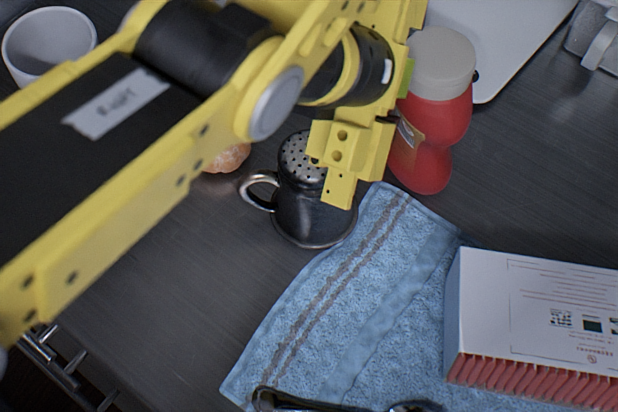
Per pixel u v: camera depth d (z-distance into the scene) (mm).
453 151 746
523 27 809
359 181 733
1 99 813
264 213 719
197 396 627
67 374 845
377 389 618
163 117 341
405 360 630
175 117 342
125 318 668
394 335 643
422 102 612
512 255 606
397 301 659
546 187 718
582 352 551
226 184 739
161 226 717
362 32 515
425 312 652
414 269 675
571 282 588
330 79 450
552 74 792
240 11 372
